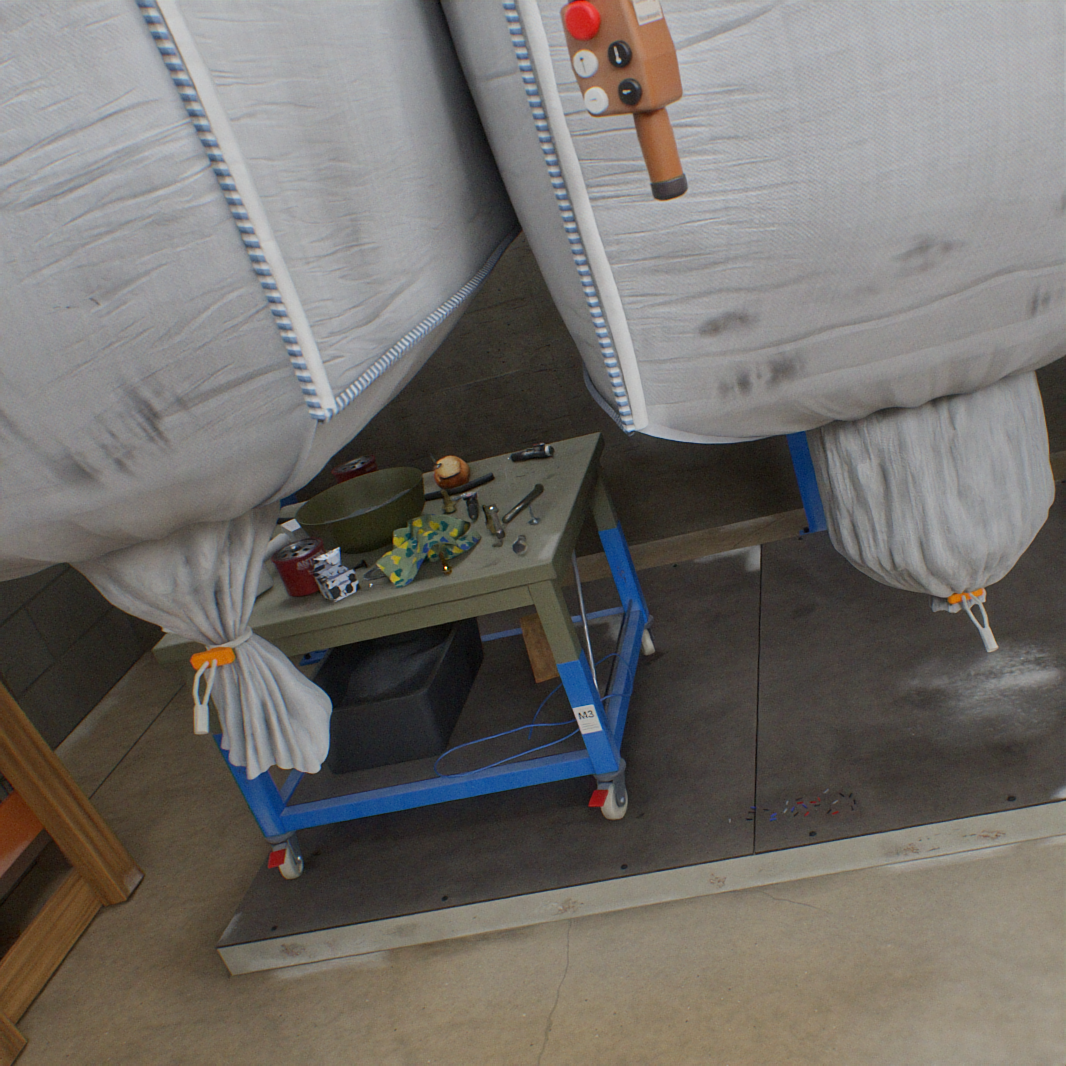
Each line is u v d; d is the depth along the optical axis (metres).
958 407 1.809
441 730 2.576
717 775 2.509
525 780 2.453
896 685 2.634
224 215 1.039
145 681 3.973
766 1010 2.014
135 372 1.119
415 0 1.441
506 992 2.216
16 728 2.666
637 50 1.048
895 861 2.248
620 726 2.534
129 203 1.021
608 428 3.750
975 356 1.576
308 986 2.377
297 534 2.653
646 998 2.110
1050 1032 1.829
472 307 3.608
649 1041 2.021
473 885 2.392
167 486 1.251
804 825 2.289
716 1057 1.953
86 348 1.097
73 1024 2.464
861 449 1.876
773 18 1.260
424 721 2.530
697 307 1.414
